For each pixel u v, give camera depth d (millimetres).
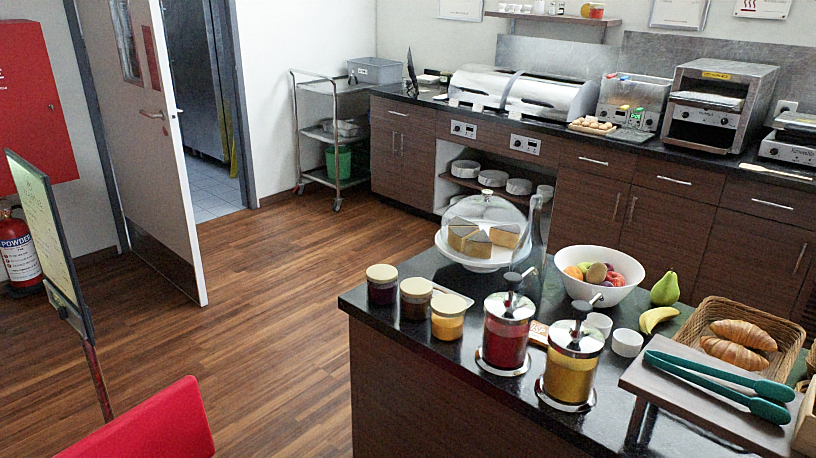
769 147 2570
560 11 3324
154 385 2433
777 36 2763
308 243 3693
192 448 1308
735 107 2441
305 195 4453
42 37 2658
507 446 1232
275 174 4239
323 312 2967
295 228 3897
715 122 2630
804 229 2416
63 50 2934
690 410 904
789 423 883
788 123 2515
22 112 2692
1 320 2844
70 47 2954
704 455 1010
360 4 4345
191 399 1283
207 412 2294
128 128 2917
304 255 3541
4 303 2984
